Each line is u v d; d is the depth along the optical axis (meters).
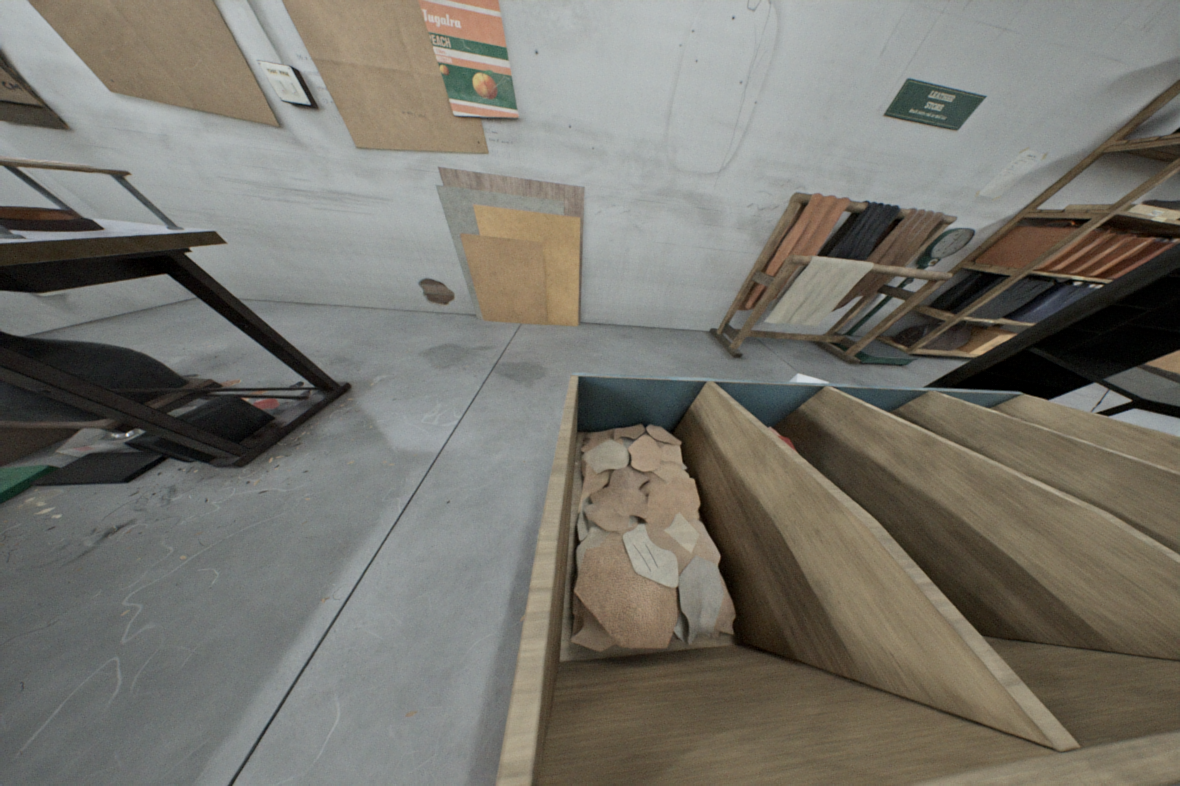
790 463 0.232
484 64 1.066
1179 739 0.104
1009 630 0.235
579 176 1.388
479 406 1.171
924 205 1.587
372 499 0.780
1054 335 1.251
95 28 0.961
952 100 1.224
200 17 0.955
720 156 1.352
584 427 0.499
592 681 0.199
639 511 0.326
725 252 1.757
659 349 1.878
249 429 0.894
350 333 1.594
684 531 0.319
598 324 2.157
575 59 1.078
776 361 1.922
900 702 0.141
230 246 1.574
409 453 0.927
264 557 0.637
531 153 1.305
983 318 1.969
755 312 1.680
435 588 0.623
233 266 1.668
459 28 0.996
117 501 0.704
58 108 1.112
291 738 0.438
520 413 1.162
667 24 1.021
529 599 0.119
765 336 2.046
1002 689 0.112
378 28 0.991
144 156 1.243
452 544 0.704
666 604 0.248
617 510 0.329
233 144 1.226
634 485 0.359
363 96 1.124
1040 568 0.221
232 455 0.793
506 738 0.088
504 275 1.734
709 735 0.123
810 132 1.295
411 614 0.580
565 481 0.181
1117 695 0.135
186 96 1.096
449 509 0.780
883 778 0.092
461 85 1.106
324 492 0.782
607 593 0.249
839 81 1.164
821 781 0.092
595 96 1.163
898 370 2.026
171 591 0.570
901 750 0.105
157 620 0.533
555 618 0.151
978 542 0.256
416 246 1.627
